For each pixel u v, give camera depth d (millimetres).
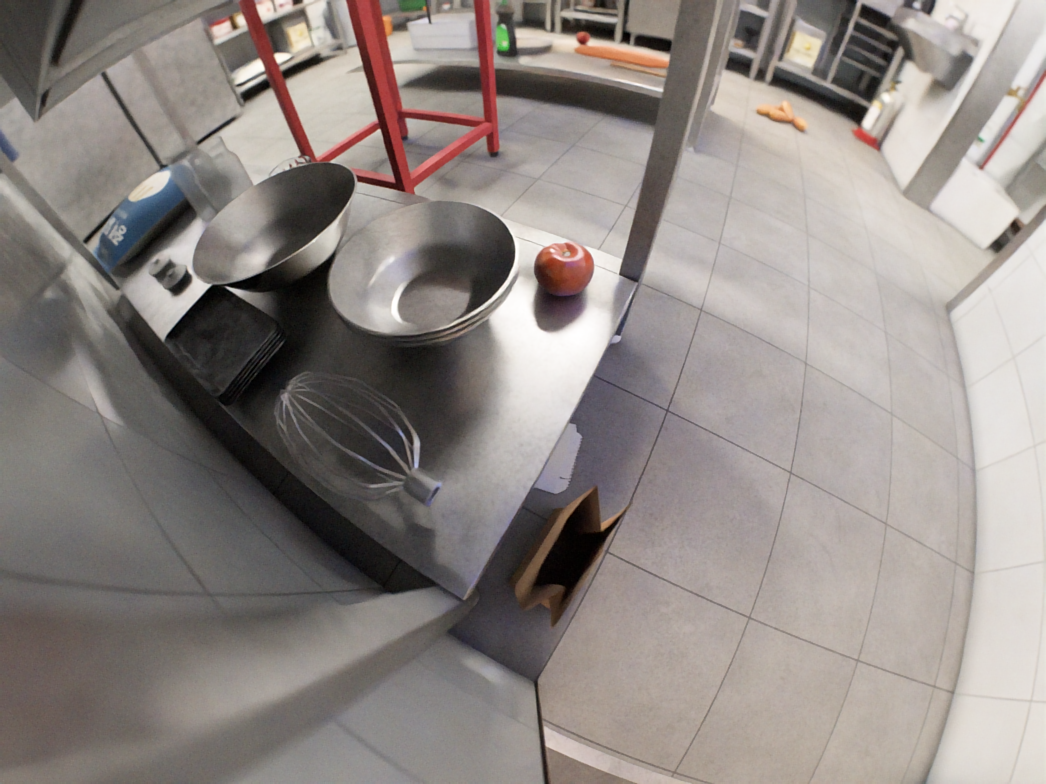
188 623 71
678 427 671
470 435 474
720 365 730
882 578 476
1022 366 434
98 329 549
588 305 566
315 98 1775
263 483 653
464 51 1401
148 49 1059
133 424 359
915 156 1048
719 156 1172
